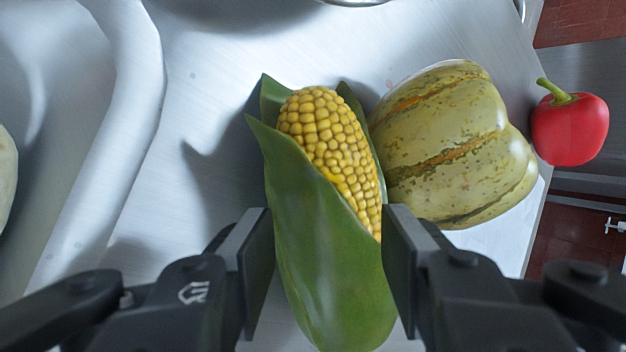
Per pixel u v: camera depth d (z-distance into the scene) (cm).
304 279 14.1
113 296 5.7
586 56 163.3
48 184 10.1
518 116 36.4
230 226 9.8
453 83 14.8
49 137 10.5
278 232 14.4
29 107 10.5
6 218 9.7
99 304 5.4
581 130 33.2
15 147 9.7
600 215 187.1
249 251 7.5
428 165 14.3
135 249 13.2
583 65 162.8
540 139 36.2
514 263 41.7
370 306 14.1
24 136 10.5
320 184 12.5
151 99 10.9
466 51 27.5
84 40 10.0
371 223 13.6
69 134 10.4
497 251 37.5
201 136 14.3
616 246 177.2
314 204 12.7
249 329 7.4
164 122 13.3
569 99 34.9
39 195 10.1
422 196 14.8
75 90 10.5
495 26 30.3
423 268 6.8
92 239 10.3
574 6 241.8
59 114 10.6
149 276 13.7
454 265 5.9
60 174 10.1
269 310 17.9
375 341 15.2
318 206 12.7
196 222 14.7
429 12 23.6
